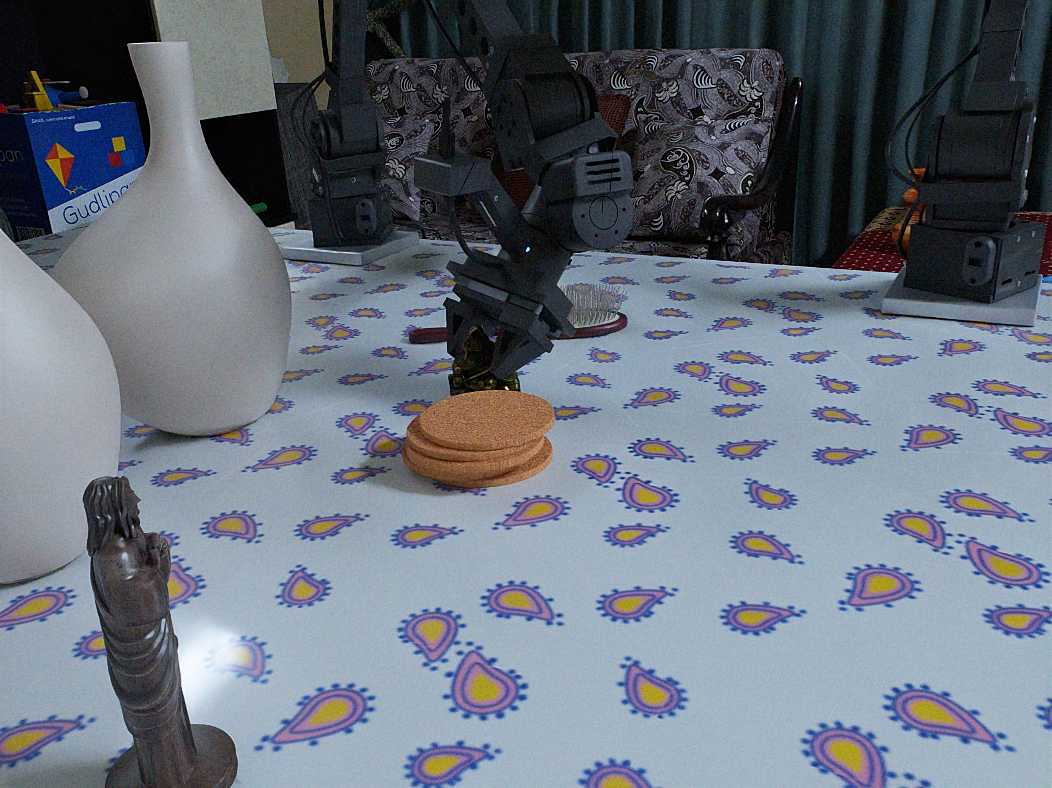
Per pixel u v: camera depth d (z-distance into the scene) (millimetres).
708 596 535
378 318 1069
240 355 731
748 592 537
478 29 842
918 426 732
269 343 753
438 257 1329
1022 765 410
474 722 449
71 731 458
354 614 536
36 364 526
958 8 2779
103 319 681
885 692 455
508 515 633
